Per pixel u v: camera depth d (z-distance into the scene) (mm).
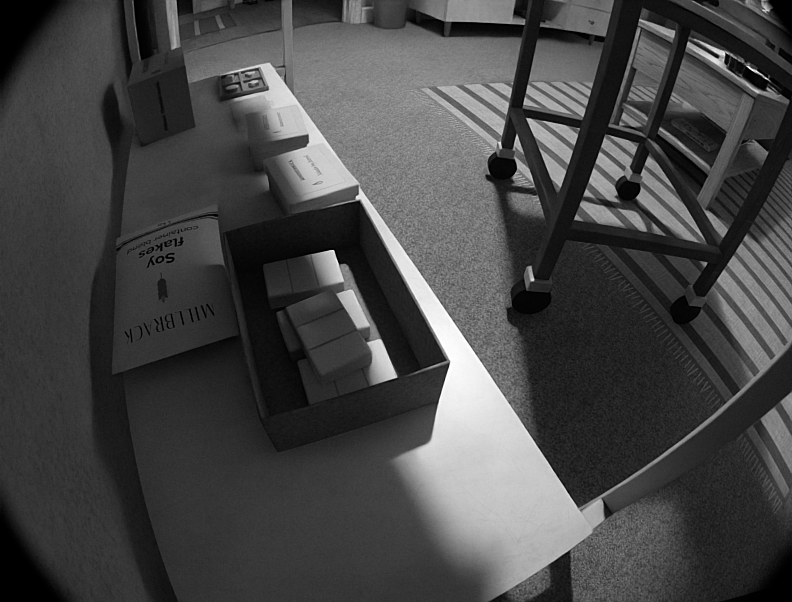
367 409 380
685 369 691
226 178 651
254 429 393
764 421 607
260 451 379
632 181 967
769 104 829
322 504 352
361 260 545
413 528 344
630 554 472
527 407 632
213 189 631
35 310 277
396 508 356
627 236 598
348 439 397
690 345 726
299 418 343
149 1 1317
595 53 2117
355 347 409
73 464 261
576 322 747
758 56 323
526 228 903
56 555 164
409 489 369
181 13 2606
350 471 376
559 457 579
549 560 325
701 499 519
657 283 831
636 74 1977
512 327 730
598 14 2011
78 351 363
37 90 296
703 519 494
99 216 553
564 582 452
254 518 334
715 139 1224
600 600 428
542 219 930
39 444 215
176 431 378
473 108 1274
